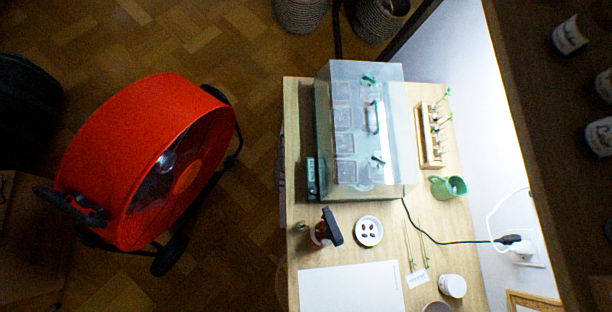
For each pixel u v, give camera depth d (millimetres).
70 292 1313
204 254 1448
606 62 502
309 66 1863
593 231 401
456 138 997
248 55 1813
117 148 819
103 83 1611
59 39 1642
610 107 473
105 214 842
